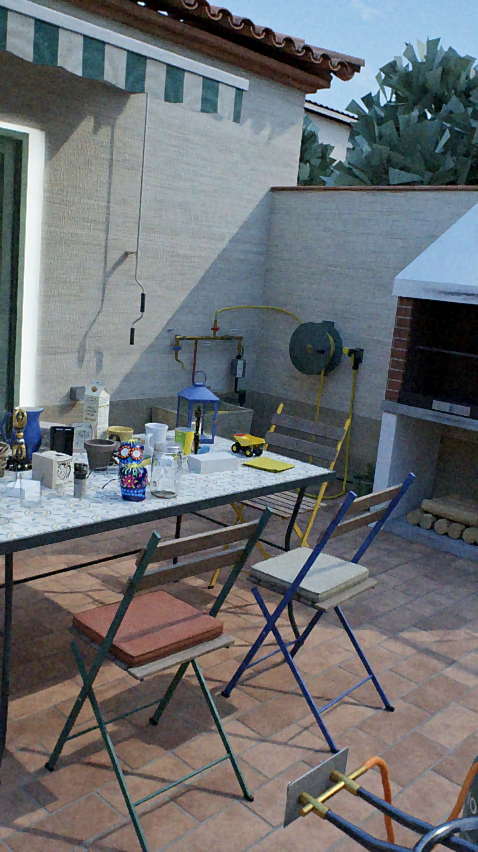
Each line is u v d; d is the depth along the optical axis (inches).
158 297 206.36
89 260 188.07
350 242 212.55
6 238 179.73
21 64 165.32
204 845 79.45
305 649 123.19
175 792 87.14
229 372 232.60
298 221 224.27
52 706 101.38
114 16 176.66
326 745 98.40
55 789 85.63
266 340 236.56
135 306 201.31
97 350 195.34
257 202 226.37
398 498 104.32
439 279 168.95
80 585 139.05
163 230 202.90
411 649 126.58
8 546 78.79
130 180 192.02
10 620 85.46
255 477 111.95
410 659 123.15
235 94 158.53
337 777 53.06
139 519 91.37
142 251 199.29
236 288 227.36
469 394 187.51
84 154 181.02
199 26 222.38
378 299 207.93
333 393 220.84
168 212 202.89
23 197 178.81
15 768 88.48
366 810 87.04
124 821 81.90
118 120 185.89
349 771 93.65
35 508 89.49
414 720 105.98
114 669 111.74
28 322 183.67
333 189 214.29
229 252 222.22
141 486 94.77
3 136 173.28
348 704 108.41
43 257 178.72
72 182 180.22
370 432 213.29
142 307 193.27
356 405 215.73
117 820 81.84
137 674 76.85
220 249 219.37
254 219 226.92
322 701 108.56
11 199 178.64
